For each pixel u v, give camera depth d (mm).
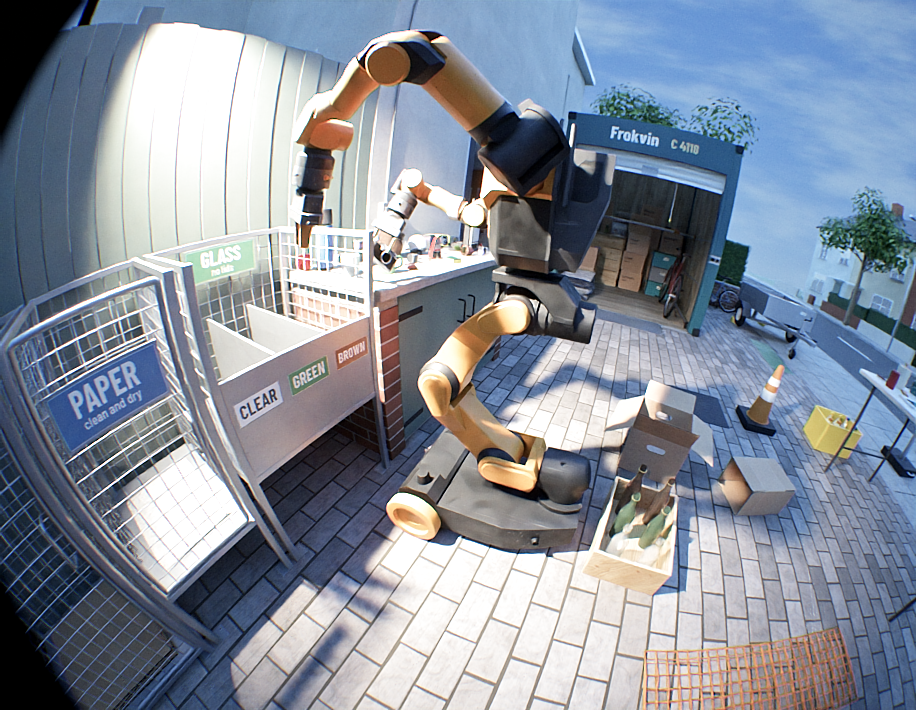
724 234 3220
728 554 1066
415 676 600
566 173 606
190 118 486
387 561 932
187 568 431
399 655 648
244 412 608
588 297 4503
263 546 820
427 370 976
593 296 4708
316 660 551
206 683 306
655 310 4575
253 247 916
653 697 575
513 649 728
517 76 2403
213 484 691
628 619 836
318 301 1149
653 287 5485
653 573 872
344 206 1336
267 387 670
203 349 473
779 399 2490
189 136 518
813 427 1889
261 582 699
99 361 414
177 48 284
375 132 1306
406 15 1042
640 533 1142
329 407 915
